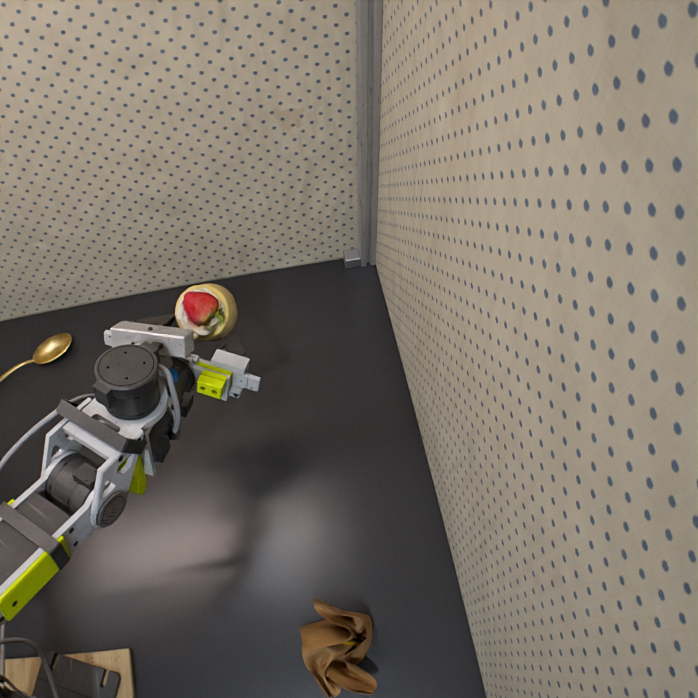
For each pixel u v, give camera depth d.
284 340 1.038
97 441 0.523
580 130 0.286
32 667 0.751
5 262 0.939
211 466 0.923
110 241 0.957
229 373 0.676
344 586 0.826
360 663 0.771
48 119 0.721
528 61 0.325
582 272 0.318
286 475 0.914
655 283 0.249
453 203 0.542
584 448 0.352
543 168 0.340
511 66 0.350
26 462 0.928
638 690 0.307
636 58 0.223
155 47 0.669
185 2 0.625
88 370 1.015
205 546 0.858
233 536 0.866
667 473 0.261
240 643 0.787
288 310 1.069
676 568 0.260
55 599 0.815
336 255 1.116
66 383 1.003
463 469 0.688
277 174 0.905
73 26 0.615
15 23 0.589
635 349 0.276
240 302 1.081
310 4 0.661
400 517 0.876
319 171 0.917
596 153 0.276
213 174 0.878
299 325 1.053
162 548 0.857
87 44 0.641
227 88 0.747
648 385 0.269
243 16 0.658
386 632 0.792
